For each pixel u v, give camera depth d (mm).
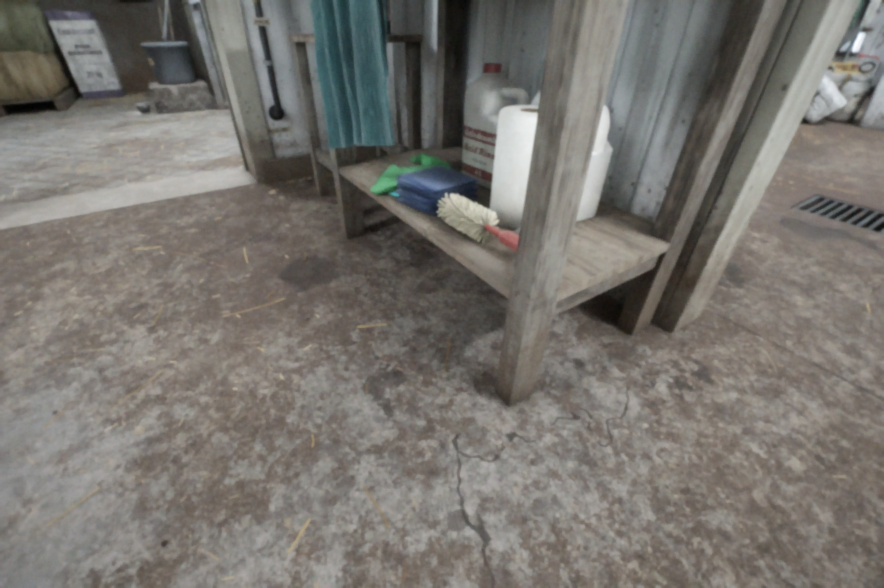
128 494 604
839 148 2335
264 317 976
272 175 1797
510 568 521
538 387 785
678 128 777
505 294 650
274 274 1144
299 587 503
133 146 2380
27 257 1232
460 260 740
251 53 1546
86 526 564
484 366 834
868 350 866
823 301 1024
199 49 3504
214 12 1422
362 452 666
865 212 1527
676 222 746
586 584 505
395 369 828
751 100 658
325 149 1894
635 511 582
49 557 529
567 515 578
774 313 982
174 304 1022
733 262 1196
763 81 637
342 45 726
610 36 417
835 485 609
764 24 567
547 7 946
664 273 832
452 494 606
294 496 603
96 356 860
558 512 582
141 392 775
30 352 869
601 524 567
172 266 1184
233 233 1371
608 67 438
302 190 1726
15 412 732
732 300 1030
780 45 605
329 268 1172
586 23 391
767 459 649
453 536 555
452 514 580
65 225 1432
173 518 575
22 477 625
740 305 1011
